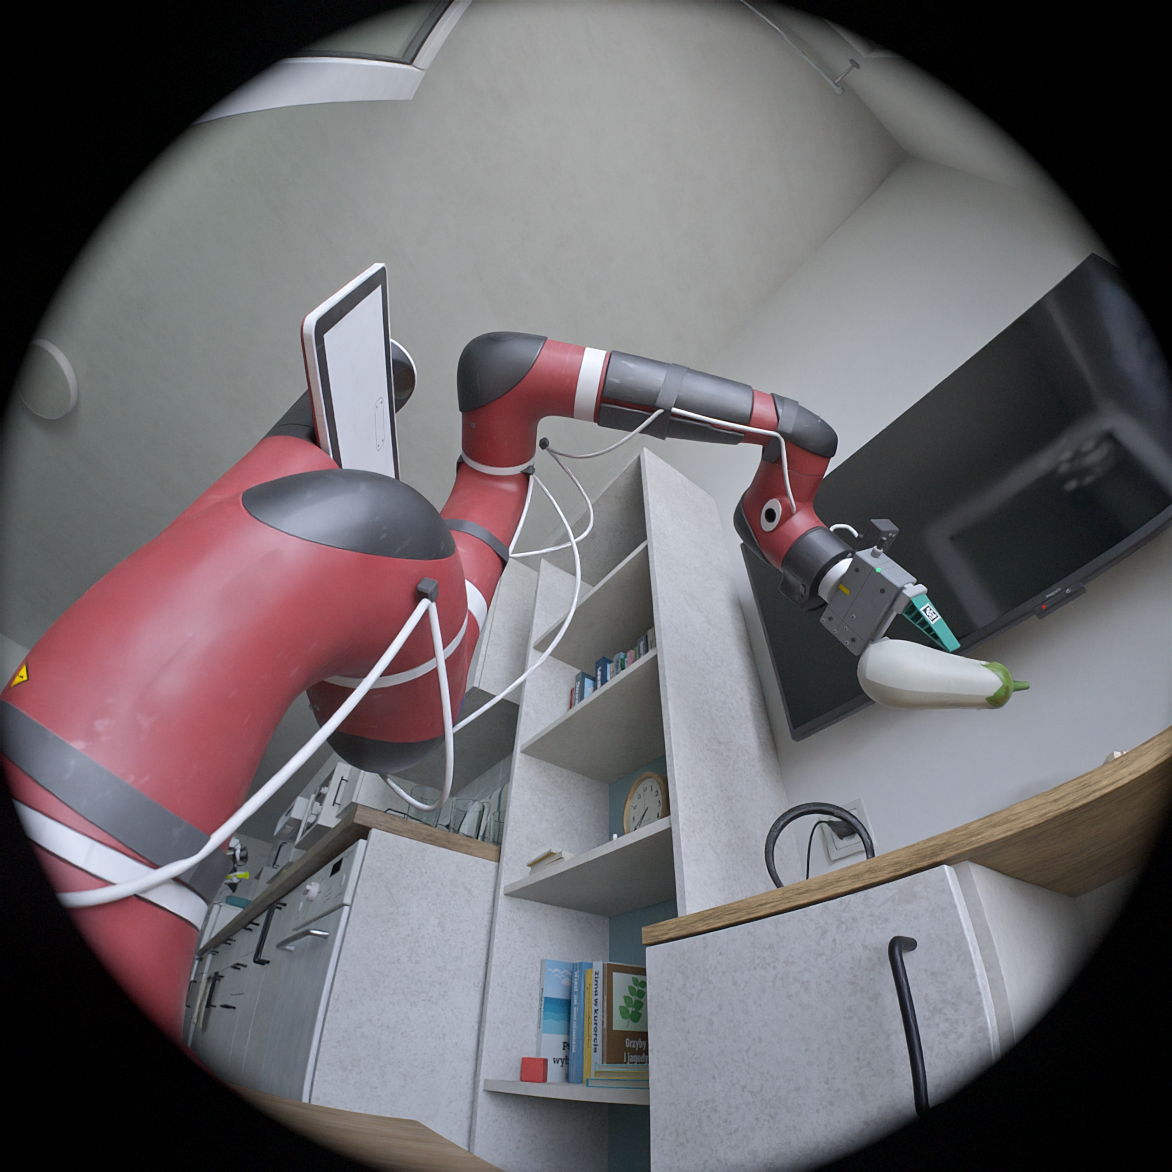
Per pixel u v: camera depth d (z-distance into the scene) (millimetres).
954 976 337
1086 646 674
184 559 235
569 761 1337
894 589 583
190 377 2195
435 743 462
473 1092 857
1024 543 705
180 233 1764
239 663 237
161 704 206
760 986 454
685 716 924
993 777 708
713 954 510
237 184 1664
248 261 1866
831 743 958
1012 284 1034
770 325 1870
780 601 1065
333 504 291
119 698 196
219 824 224
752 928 491
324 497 289
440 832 1124
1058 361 760
